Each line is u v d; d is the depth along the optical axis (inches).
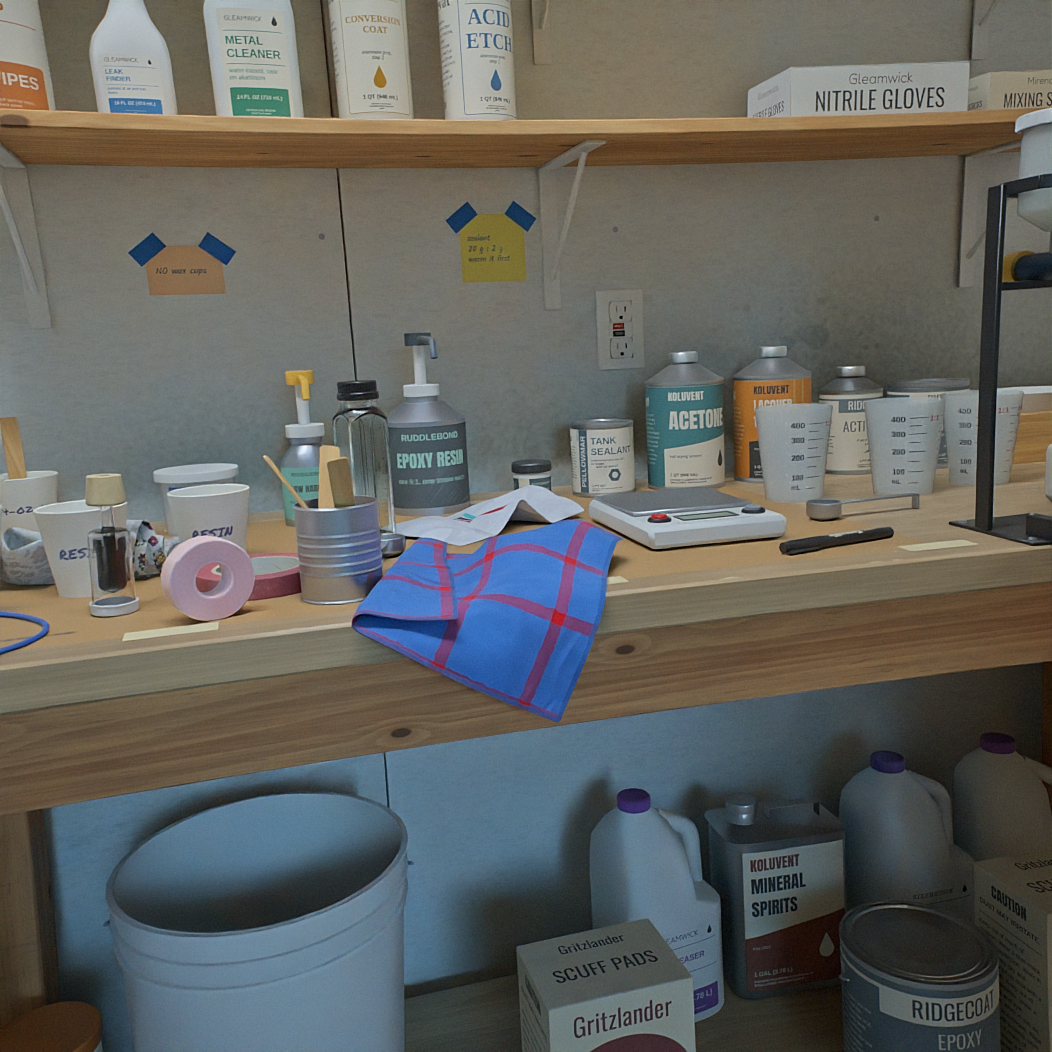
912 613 40.73
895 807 59.07
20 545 41.16
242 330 55.40
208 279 54.56
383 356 57.43
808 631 39.72
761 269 62.24
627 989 44.84
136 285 53.81
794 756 68.07
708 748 66.41
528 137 48.67
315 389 56.80
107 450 54.68
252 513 56.42
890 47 62.06
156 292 54.05
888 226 63.85
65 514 38.47
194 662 32.95
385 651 34.45
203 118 44.56
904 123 52.58
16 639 34.34
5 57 44.80
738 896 57.86
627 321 60.44
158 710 34.08
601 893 57.64
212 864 51.46
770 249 62.18
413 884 62.77
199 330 54.87
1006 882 52.11
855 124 51.94
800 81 53.29
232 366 55.55
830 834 58.22
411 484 52.75
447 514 53.08
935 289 65.31
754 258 62.02
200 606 34.81
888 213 63.71
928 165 63.86
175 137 45.69
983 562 39.74
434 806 62.34
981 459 42.42
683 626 38.38
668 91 59.16
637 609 36.51
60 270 52.88
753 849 57.32
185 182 53.65
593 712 38.00
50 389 53.59
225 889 51.96
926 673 41.30
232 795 59.17
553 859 64.86
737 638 39.01
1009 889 51.71
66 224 52.64
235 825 51.92
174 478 49.59
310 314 56.13
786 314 63.10
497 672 34.81
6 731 33.05
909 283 64.81
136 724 33.98
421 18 55.29
